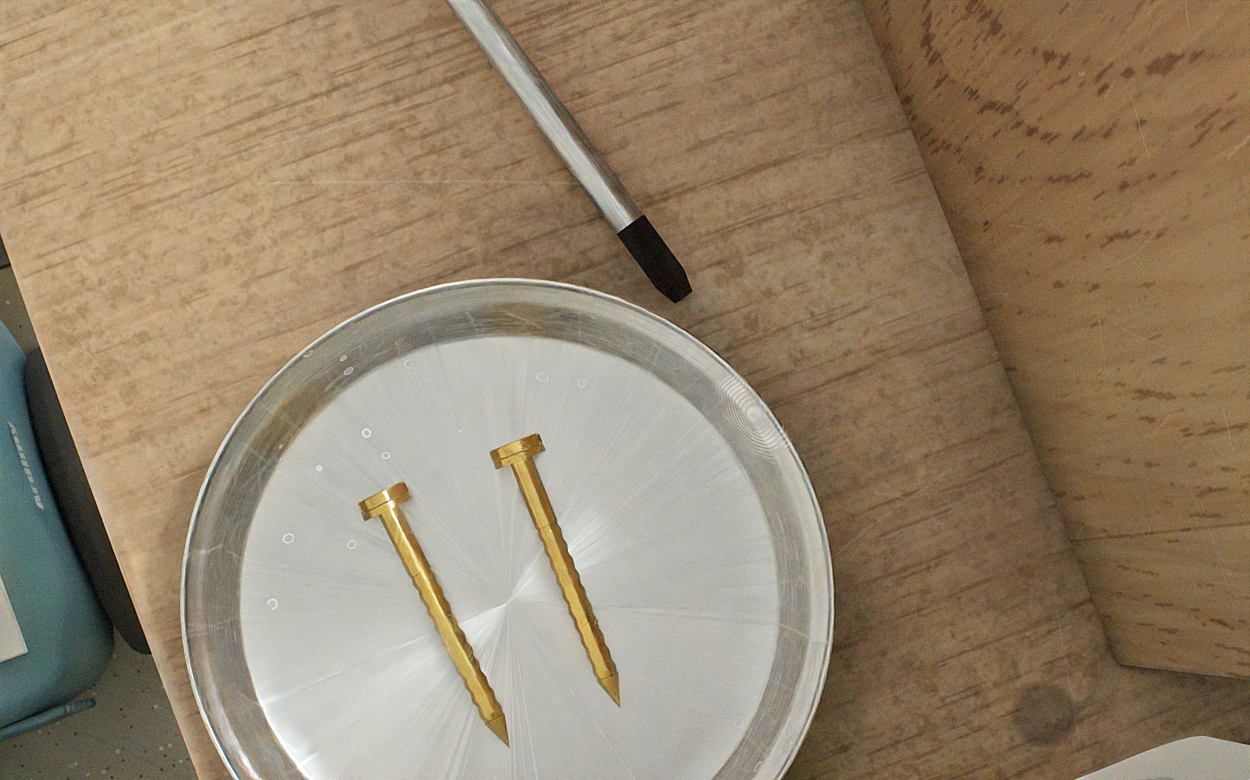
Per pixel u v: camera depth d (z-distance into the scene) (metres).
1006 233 0.437
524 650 0.462
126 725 1.360
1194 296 0.342
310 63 0.481
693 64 0.483
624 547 0.464
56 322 0.476
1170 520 0.398
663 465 0.465
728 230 0.481
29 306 0.477
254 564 0.462
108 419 0.475
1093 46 0.345
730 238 0.481
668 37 0.483
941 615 0.477
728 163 0.482
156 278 0.477
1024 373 0.463
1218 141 0.308
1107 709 0.476
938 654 0.476
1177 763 0.325
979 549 0.478
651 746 0.461
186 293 0.477
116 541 0.474
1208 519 0.376
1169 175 0.333
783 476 0.455
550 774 0.461
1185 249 0.338
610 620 0.463
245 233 0.478
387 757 0.460
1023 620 0.477
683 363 0.458
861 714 0.475
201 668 0.449
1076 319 0.411
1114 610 0.461
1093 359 0.409
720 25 0.484
